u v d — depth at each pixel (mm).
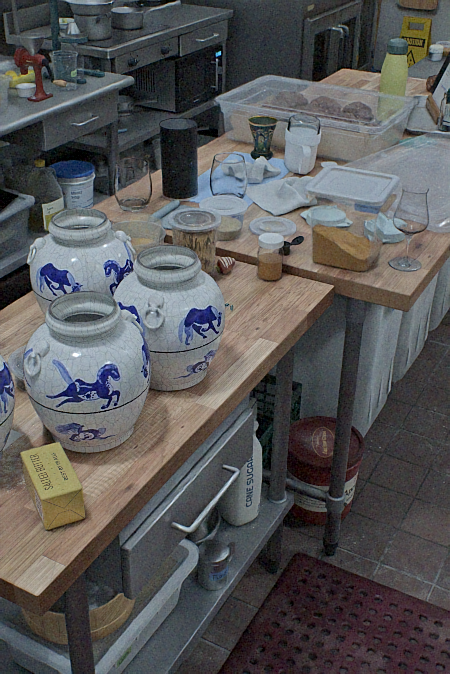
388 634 2180
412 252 2053
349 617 2243
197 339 1488
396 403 3079
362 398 2619
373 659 2114
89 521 1273
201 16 4575
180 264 1554
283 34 4804
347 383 2108
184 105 4632
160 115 4603
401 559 2423
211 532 2006
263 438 2436
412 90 3321
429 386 3176
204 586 1964
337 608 2262
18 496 1317
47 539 1240
